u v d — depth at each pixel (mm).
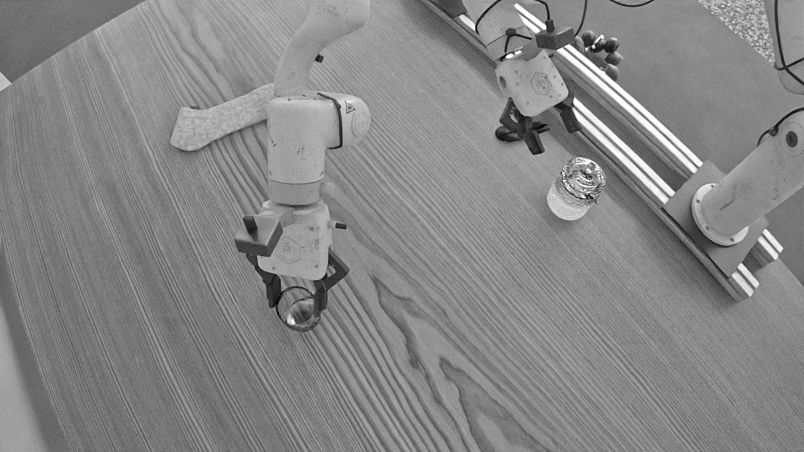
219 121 897
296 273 619
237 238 498
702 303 733
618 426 649
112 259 777
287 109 538
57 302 738
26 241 792
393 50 992
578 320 727
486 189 836
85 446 630
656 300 738
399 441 649
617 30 2243
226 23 1043
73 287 752
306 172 569
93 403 662
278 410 668
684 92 2060
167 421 656
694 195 771
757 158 600
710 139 1935
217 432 651
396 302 745
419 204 823
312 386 685
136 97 946
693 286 747
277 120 545
